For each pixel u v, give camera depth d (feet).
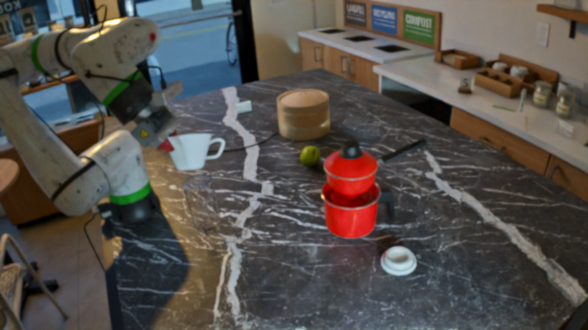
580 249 2.663
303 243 3.111
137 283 2.794
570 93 4.084
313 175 4.016
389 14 8.087
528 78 5.097
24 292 5.900
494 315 2.283
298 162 4.276
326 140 4.703
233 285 2.751
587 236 2.779
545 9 4.216
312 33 9.117
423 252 2.899
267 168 4.209
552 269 2.540
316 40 8.696
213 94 6.576
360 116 5.281
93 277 6.497
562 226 2.943
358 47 7.526
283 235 3.215
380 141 4.587
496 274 2.599
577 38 4.358
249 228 3.325
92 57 2.164
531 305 2.292
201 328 2.415
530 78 5.123
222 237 3.240
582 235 2.801
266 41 9.733
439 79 5.618
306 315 2.473
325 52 8.580
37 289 6.057
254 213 3.511
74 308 5.818
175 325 2.439
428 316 2.364
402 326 2.321
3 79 2.599
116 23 2.448
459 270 2.688
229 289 2.718
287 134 4.789
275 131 5.033
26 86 6.698
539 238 2.861
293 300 2.596
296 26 9.901
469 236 2.999
